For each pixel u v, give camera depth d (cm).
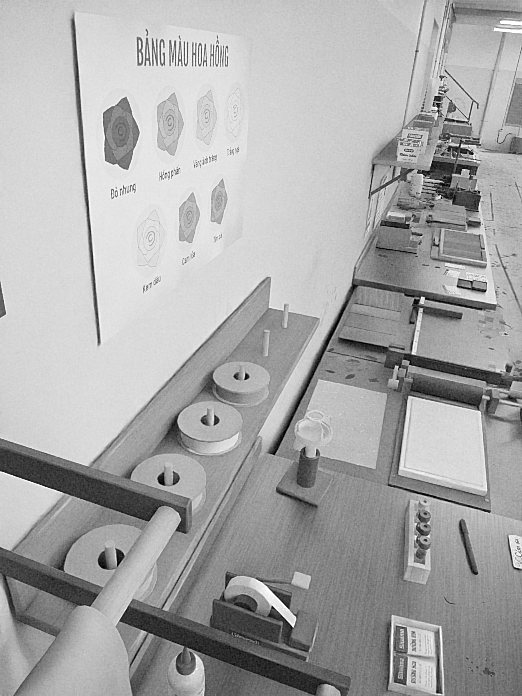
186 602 98.4
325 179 149.6
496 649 93.6
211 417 72.3
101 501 33.1
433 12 440.7
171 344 72.7
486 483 139.1
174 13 54.8
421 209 403.6
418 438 153.9
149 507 31.8
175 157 61.1
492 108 1399.9
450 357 205.8
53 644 23.1
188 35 57.6
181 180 63.8
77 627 23.6
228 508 117.1
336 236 190.1
